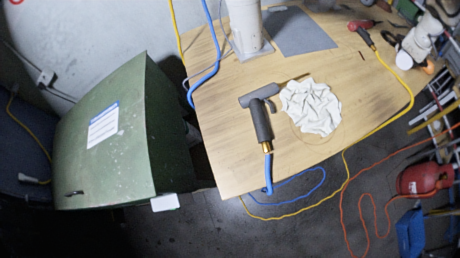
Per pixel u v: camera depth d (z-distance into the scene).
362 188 0.884
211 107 0.435
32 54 0.265
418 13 0.443
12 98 0.235
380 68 0.369
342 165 1.003
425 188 0.407
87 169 0.379
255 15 0.340
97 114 0.465
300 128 0.363
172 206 0.414
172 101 0.666
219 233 0.999
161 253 0.975
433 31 0.101
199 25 0.654
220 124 0.410
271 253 0.860
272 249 0.874
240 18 0.346
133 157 0.356
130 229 1.104
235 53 0.489
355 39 0.435
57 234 1.141
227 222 1.026
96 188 0.343
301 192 1.008
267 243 0.903
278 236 0.910
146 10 0.483
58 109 0.630
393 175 0.814
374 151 0.961
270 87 0.384
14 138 0.247
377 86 0.351
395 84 0.335
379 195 0.808
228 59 0.494
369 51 0.403
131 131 0.389
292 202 0.994
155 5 0.481
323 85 0.341
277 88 0.385
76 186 0.364
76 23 0.345
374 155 0.949
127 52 0.619
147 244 1.024
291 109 0.373
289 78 0.422
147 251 0.992
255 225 0.980
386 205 0.734
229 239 0.967
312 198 0.970
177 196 0.430
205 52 0.532
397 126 0.958
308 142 0.346
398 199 0.710
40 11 0.165
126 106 0.433
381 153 0.933
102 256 0.974
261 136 0.344
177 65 0.832
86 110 0.502
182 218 1.092
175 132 0.578
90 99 0.523
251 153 0.365
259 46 0.447
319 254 0.765
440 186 0.274
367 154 0.972
